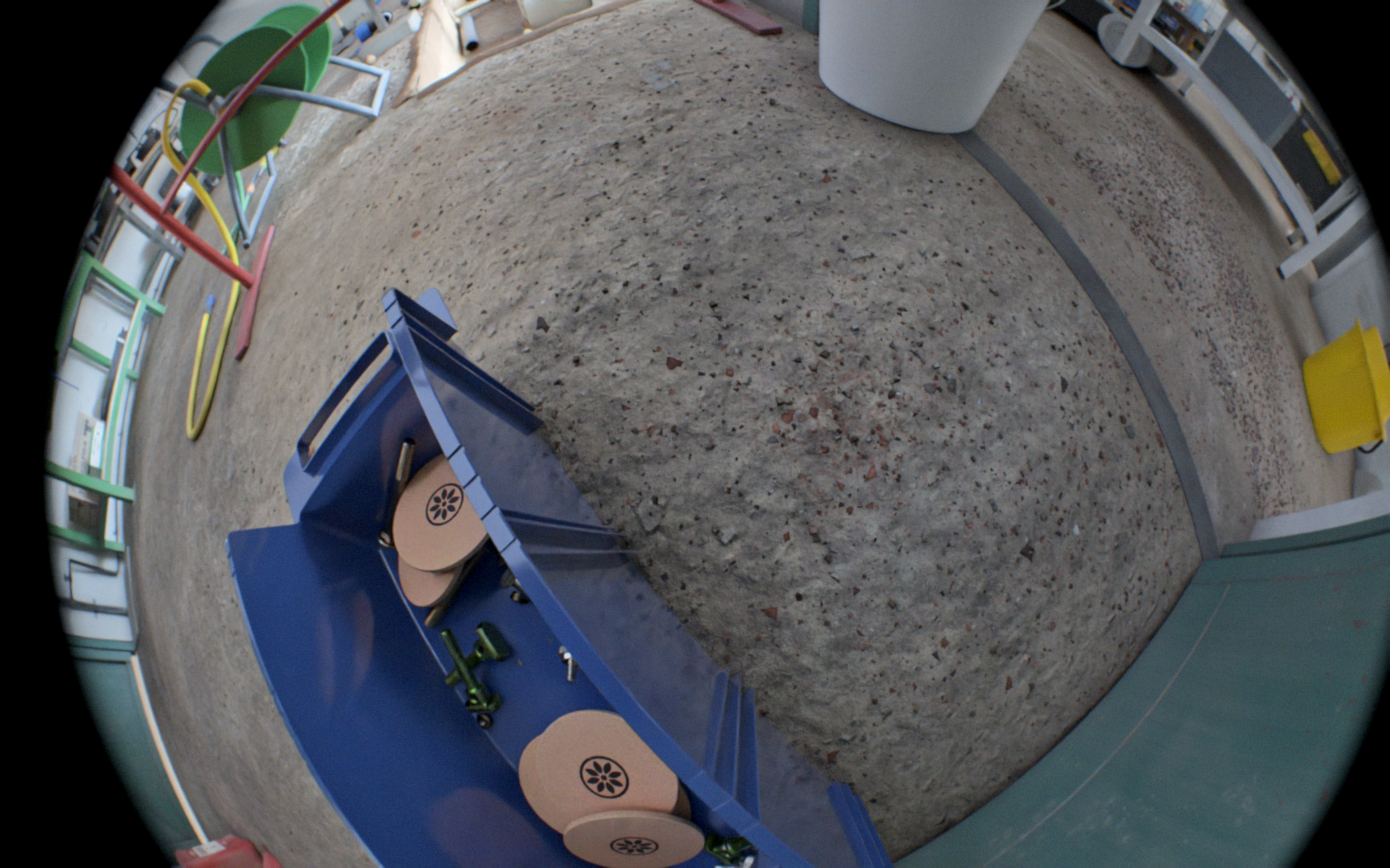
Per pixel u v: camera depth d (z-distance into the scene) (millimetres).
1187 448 284
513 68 427
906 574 280
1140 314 315
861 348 311
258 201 468
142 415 398
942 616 273
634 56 408
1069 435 293
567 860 212
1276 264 357
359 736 155
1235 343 309
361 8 946
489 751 248
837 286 321
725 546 287
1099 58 482
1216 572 219
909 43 249
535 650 275
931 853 211
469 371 205
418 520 252
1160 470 284
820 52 344
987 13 180
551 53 428
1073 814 158
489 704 252
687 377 310
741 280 324
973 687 261
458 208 360
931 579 278
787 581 282
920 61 265
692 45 409
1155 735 156
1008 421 297
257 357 349
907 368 307
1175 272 329
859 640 273
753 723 204
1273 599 125
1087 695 251
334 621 197
